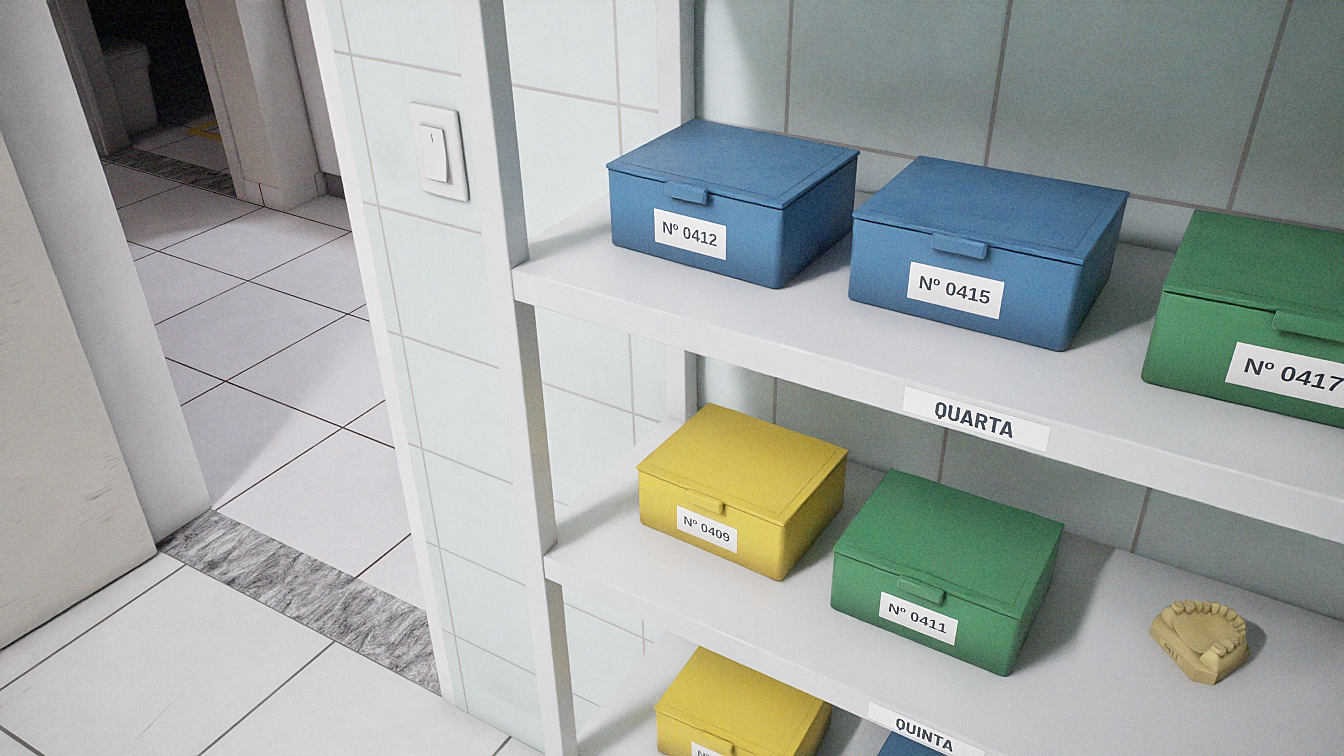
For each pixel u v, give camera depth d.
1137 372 0.745
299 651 2.100
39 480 2.073
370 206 1.437
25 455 2.036
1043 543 0.963
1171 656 0.944
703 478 1.050
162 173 4.306
